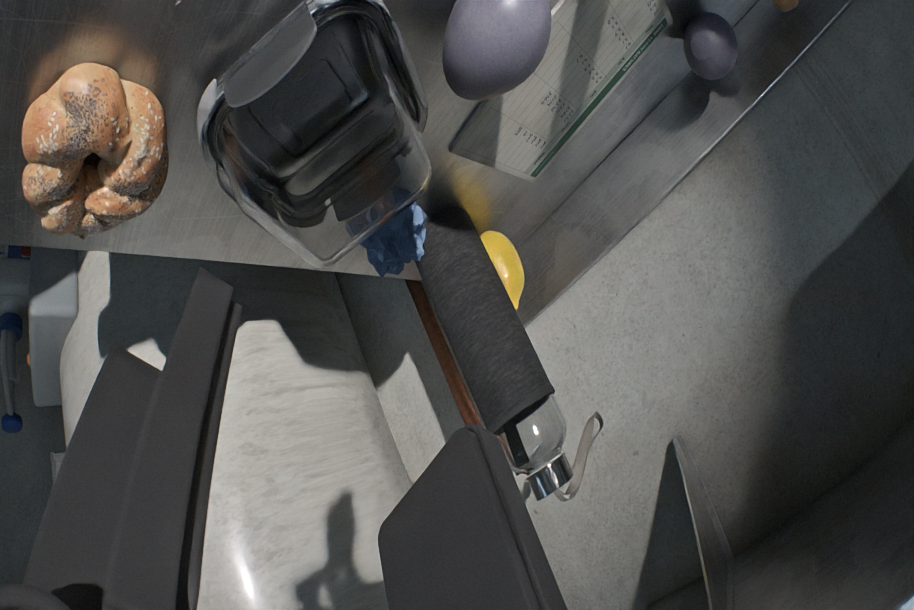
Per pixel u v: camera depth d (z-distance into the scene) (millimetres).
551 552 554
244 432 379
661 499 468
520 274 463
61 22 121
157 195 201
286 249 338
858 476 304
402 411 723
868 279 320
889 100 288
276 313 464
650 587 467
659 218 479
